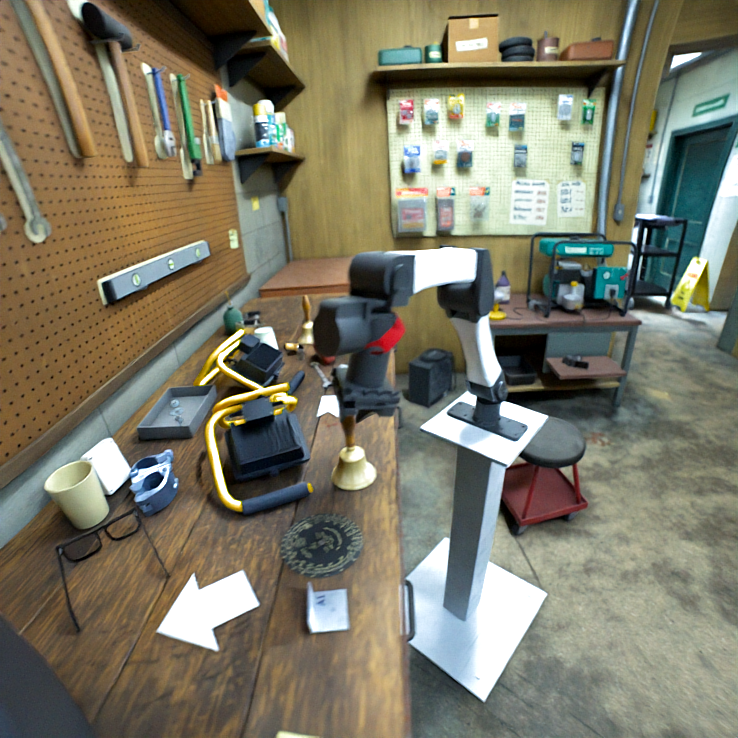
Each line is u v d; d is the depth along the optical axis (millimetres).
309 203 2528
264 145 1675
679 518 1564
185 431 851
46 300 676
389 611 474
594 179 2345
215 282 1504
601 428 2241
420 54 1926
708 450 1950
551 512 1542
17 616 469
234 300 1744
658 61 2046
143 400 1030
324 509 651
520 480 1773
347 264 2384
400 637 440
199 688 389
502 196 2437
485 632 1215
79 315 767
